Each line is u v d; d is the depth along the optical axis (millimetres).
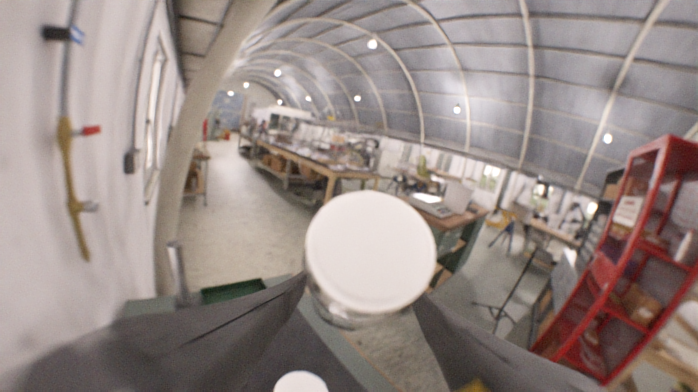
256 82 18530
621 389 500
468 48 5017
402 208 150
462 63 5783
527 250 3196
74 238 263
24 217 126
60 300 179
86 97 280
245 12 492
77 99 244
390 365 1224
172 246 295
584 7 1648
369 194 155
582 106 3691
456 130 8473
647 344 351
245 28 517
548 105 4629
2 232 87
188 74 3206
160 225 566
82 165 306
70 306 204
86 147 319
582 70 2949
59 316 165
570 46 2689
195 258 1823
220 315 60
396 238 135
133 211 795
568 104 4039
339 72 10728
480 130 7529
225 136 11419
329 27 6095
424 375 1150
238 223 2743
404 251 129
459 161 9254
